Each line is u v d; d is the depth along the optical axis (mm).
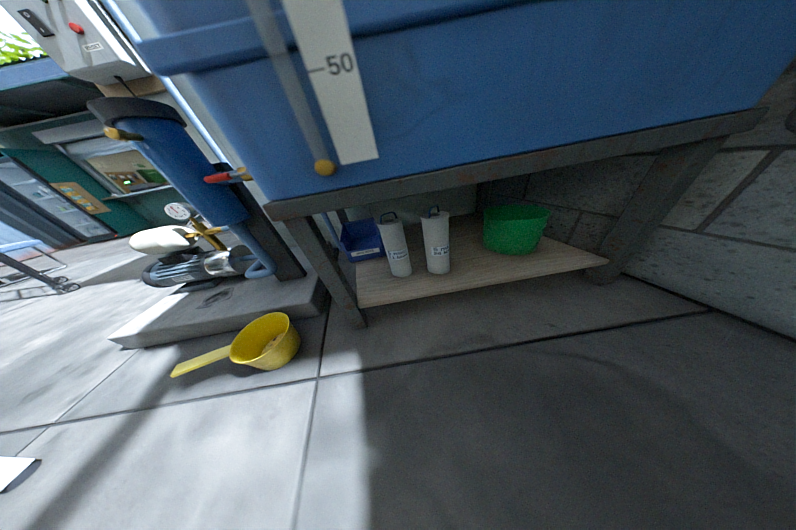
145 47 154
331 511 230
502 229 475
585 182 507
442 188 262
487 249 559
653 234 416
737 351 301
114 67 487
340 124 198
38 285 1392
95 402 424
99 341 630
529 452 245
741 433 229
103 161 3732
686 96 222
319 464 269
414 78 188
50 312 914
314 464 270
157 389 426
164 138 313
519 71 193
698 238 359
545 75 197
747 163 292
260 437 311
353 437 290
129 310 790
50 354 611
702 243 357
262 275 539
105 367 517
